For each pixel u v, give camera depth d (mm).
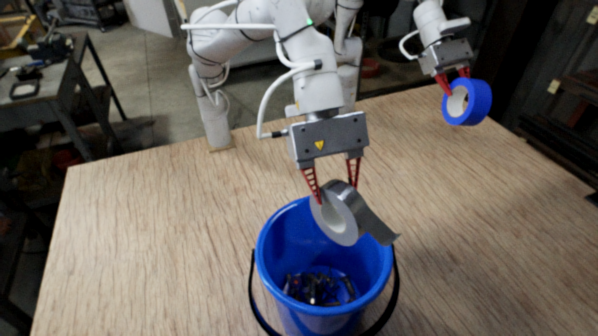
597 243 944
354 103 1405
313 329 642
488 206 1053
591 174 1645
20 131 2155
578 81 1609
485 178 1148
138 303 833
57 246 964
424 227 995
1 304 1351
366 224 481
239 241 968
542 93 2134
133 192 1123
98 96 2579
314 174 508
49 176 1931
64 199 1103
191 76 1078
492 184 1125
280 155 1257
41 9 4801
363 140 492
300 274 878
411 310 809
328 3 479
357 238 499
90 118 2326
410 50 2716
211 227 1007
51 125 2290
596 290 840
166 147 1304
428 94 1577
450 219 1016
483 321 787
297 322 644
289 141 498
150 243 967
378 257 678
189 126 2874
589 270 882
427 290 847
